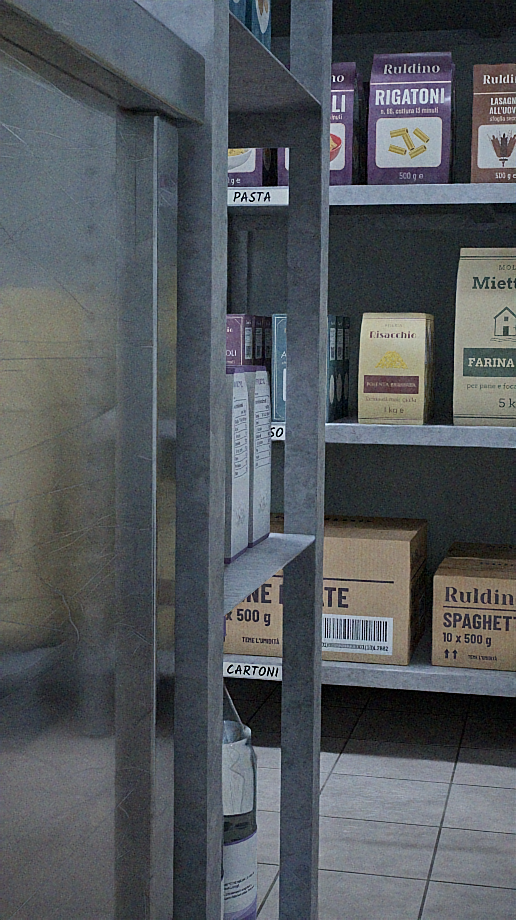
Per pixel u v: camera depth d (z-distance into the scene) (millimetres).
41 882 592
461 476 2719
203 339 769
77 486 621
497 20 2473
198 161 761
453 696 2698
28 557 565
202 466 776
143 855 724
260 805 2056
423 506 2742
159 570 715
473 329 2217
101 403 651
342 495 2777
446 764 2265
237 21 820
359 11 2490
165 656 731
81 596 631
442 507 2733
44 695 589
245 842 1098
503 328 2206
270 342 2507
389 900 1714
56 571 598
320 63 1136
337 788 2137
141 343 700
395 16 2526
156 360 700
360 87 2335
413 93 2201
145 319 698
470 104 2653
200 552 781
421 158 2204
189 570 783
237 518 1027
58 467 597
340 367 2380
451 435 2207
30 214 556
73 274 608
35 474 570
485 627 2268
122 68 599
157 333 699
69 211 600
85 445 630
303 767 1193
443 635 2286
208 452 774
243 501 1044
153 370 700
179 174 764
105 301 652
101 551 657
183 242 767
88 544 639
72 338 609
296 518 1175
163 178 700
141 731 718
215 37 757
